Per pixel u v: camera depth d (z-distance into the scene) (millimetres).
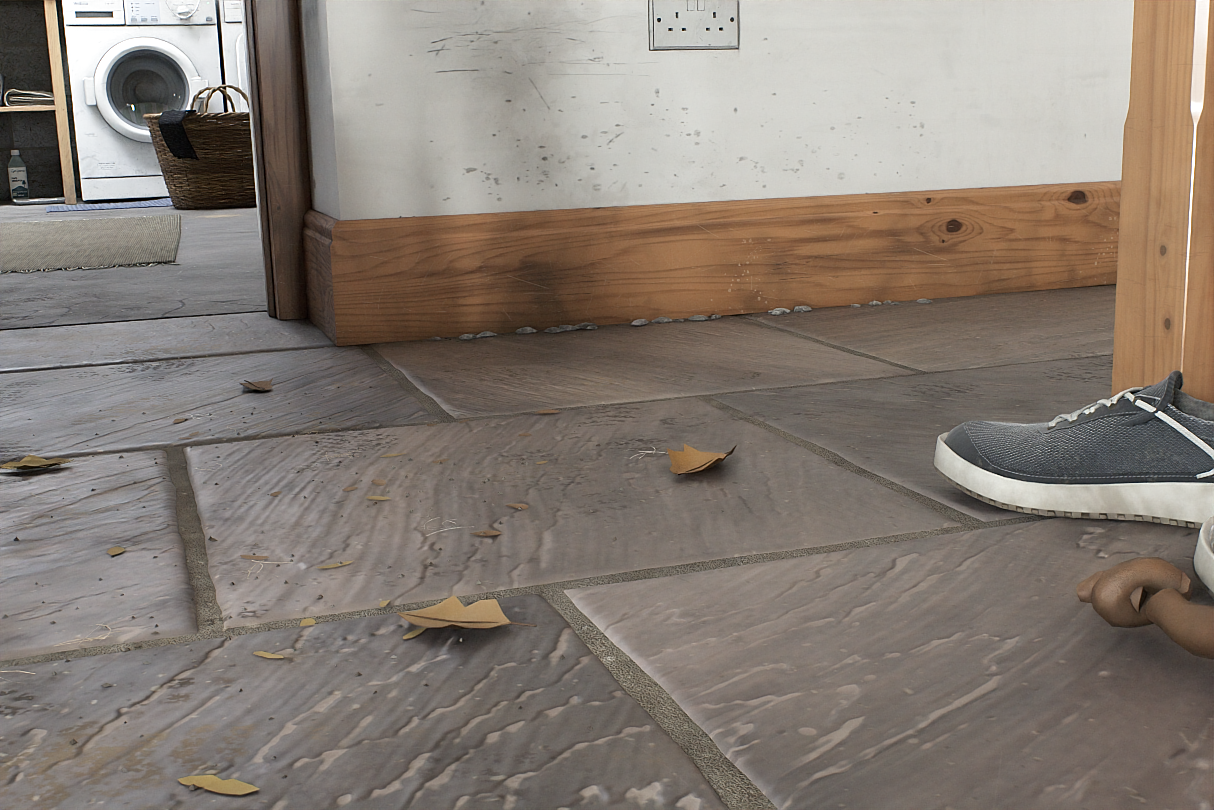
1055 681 807
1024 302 2287
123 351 2054
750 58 2192
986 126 2354
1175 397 1127
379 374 1815
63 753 749
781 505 1177
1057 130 2401
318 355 1977
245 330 2225
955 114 2330
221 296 2658
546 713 784
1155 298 1230
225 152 5217
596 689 815
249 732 768
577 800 682
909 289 2340
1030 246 2403
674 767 714
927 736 743
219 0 5833
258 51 2241
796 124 2239
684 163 2188
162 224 4485
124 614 956
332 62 1985
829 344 1967
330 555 1072
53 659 889
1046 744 729
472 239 2079
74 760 741
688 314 2216
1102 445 1101
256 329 2232
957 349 1885
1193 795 672
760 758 724
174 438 1482
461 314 2094
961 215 2347
